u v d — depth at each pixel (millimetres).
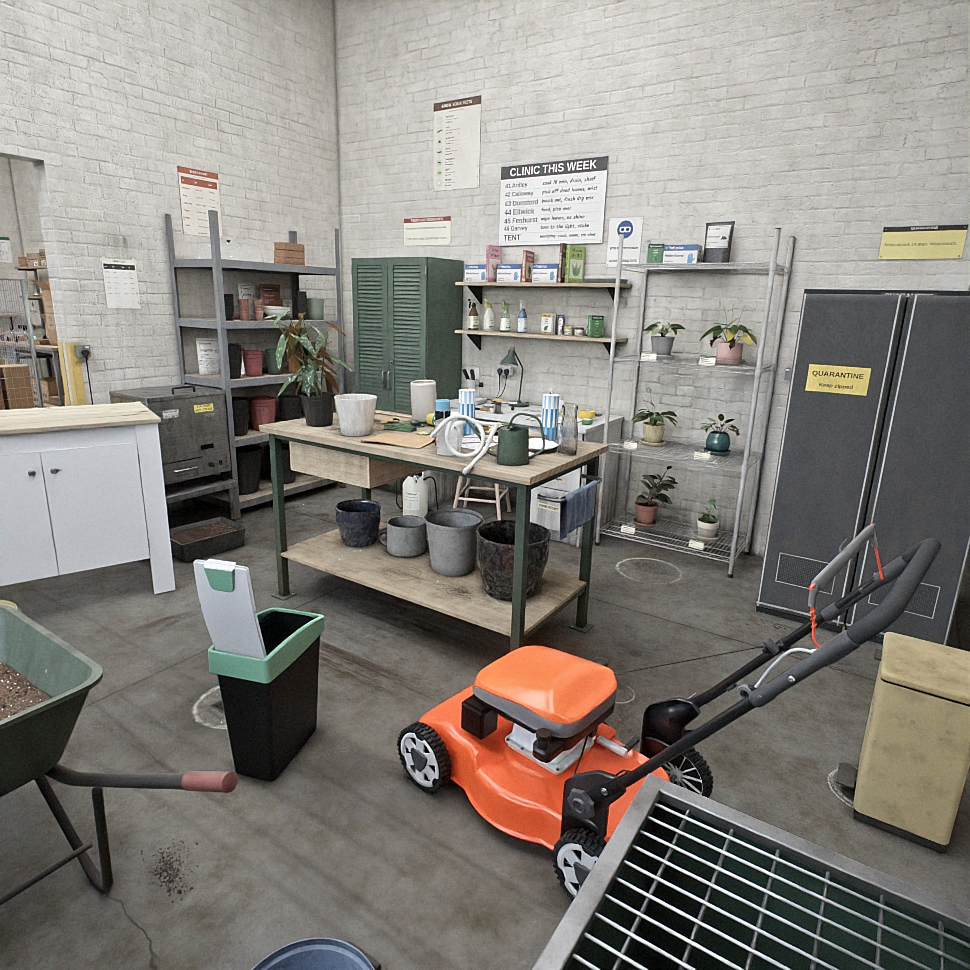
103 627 2952
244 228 4658
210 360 4453
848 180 3387
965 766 1761
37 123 3505
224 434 4183
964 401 2637
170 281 4267
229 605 1829
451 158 4679
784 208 3576
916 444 2759
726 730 2355
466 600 2773
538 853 1804
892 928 596
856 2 3219
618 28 3867
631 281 4134
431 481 4770
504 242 4569
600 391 4407
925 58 3117
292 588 3403
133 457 3084
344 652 2800
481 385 4732
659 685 2623
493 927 1586
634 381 4227
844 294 2795
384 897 1658
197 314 4466
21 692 1681
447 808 1955
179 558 3722
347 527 3270
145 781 1385
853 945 620
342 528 3291
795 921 648
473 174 4606
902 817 1876
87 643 2814
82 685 1507
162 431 3827
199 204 4342
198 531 3944
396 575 3005
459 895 1669
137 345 4156
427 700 2481
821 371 2904
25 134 3468
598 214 4152
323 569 3071
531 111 4275
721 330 3777
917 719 1801
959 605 3429
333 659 2744
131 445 3067
